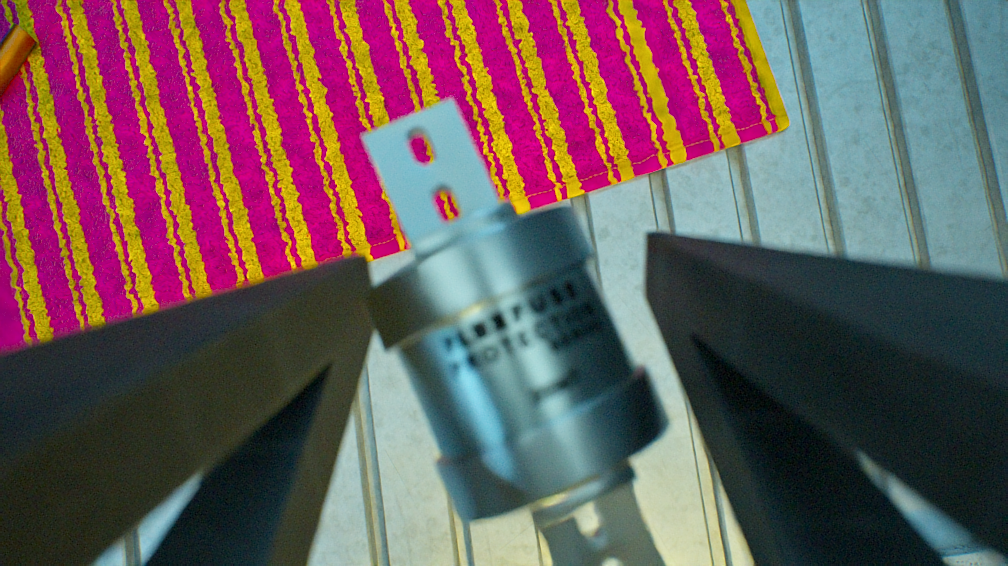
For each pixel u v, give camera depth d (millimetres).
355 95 427
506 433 79
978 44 420
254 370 64
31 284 423
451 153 92
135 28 437
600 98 421
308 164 424
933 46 421
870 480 68
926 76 419
